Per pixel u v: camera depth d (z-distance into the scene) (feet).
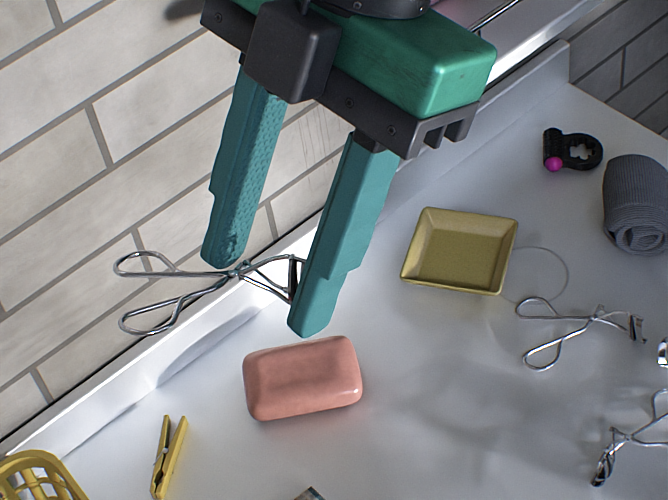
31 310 2.780
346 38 1.627
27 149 2.504
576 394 3.022
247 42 1.754
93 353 3.019
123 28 2.501
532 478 2.880
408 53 1.567
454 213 3.396
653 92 4.364
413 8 1.624
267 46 1.632
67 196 2.660
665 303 3.173
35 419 2.977
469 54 1.599
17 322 2.769
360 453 2.989
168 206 2.909
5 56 2.332
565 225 3.397
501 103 3.581
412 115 1.597
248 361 3.115
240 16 1.747
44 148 2.536
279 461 3.002
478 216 3.376
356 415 3.065
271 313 3.319
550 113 3.705
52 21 2.364
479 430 2.989
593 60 3.927
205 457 3.036
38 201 2.608
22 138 2.478
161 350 3.116
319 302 1.896
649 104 4.395
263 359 3.106
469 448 2.959
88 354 3.008
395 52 1.579
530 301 3.235
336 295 1.930
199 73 2.730
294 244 3.263
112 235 2.830
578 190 3.479
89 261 2.825
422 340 3.195
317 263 1.841
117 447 3.087
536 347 3.113
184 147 2.832
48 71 2.428
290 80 1.623
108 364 3.067
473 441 2.970
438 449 2.968
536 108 3.727
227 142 1.894
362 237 1.837
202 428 3.096
